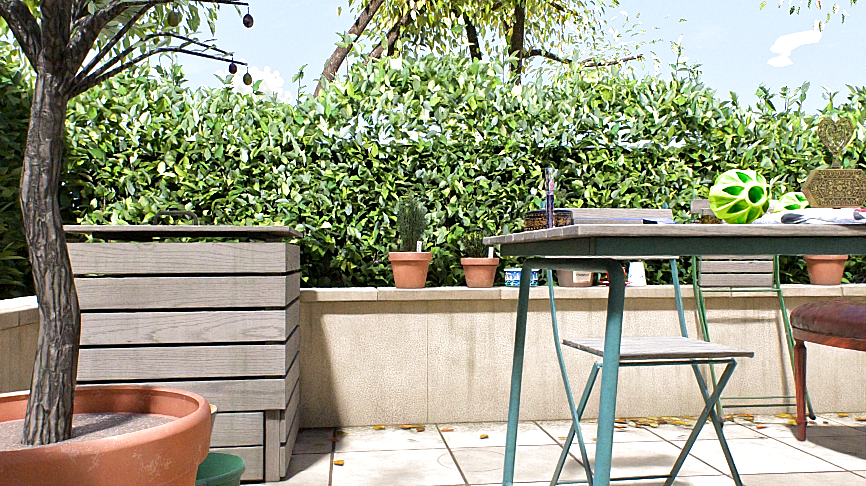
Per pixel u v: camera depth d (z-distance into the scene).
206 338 2.139
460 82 3.362
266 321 2.162
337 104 3.298
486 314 2.945
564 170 3.574
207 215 3.220
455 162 3.414
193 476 1.167
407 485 2.133
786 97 3.708
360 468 2.305
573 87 3.568
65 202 3.198
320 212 3.423
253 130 3.256
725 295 3.041
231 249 2.153
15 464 0.917
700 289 3.028
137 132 3.291
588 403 2.991
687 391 3.044
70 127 3.115
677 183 3.531
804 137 3.604
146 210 3.166
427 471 2.271
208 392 2.138
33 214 1.125
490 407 2.940
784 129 3.630
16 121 2.873
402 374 2.898
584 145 3.450
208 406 1.209
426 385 2.909
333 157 3.435
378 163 3.303
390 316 2.896
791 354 2.952
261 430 2.153
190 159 3.354
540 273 3.550
